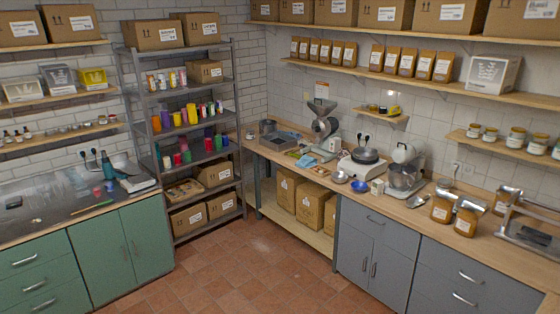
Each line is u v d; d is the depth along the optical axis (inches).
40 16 92.85
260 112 159.37
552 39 68.68
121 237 104.58
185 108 121.29
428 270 90.39
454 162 101.57
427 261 89.74
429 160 107.79
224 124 148.37
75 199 101.22
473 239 82.61
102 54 109.07
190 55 128.18
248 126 154.68
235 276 121.72
